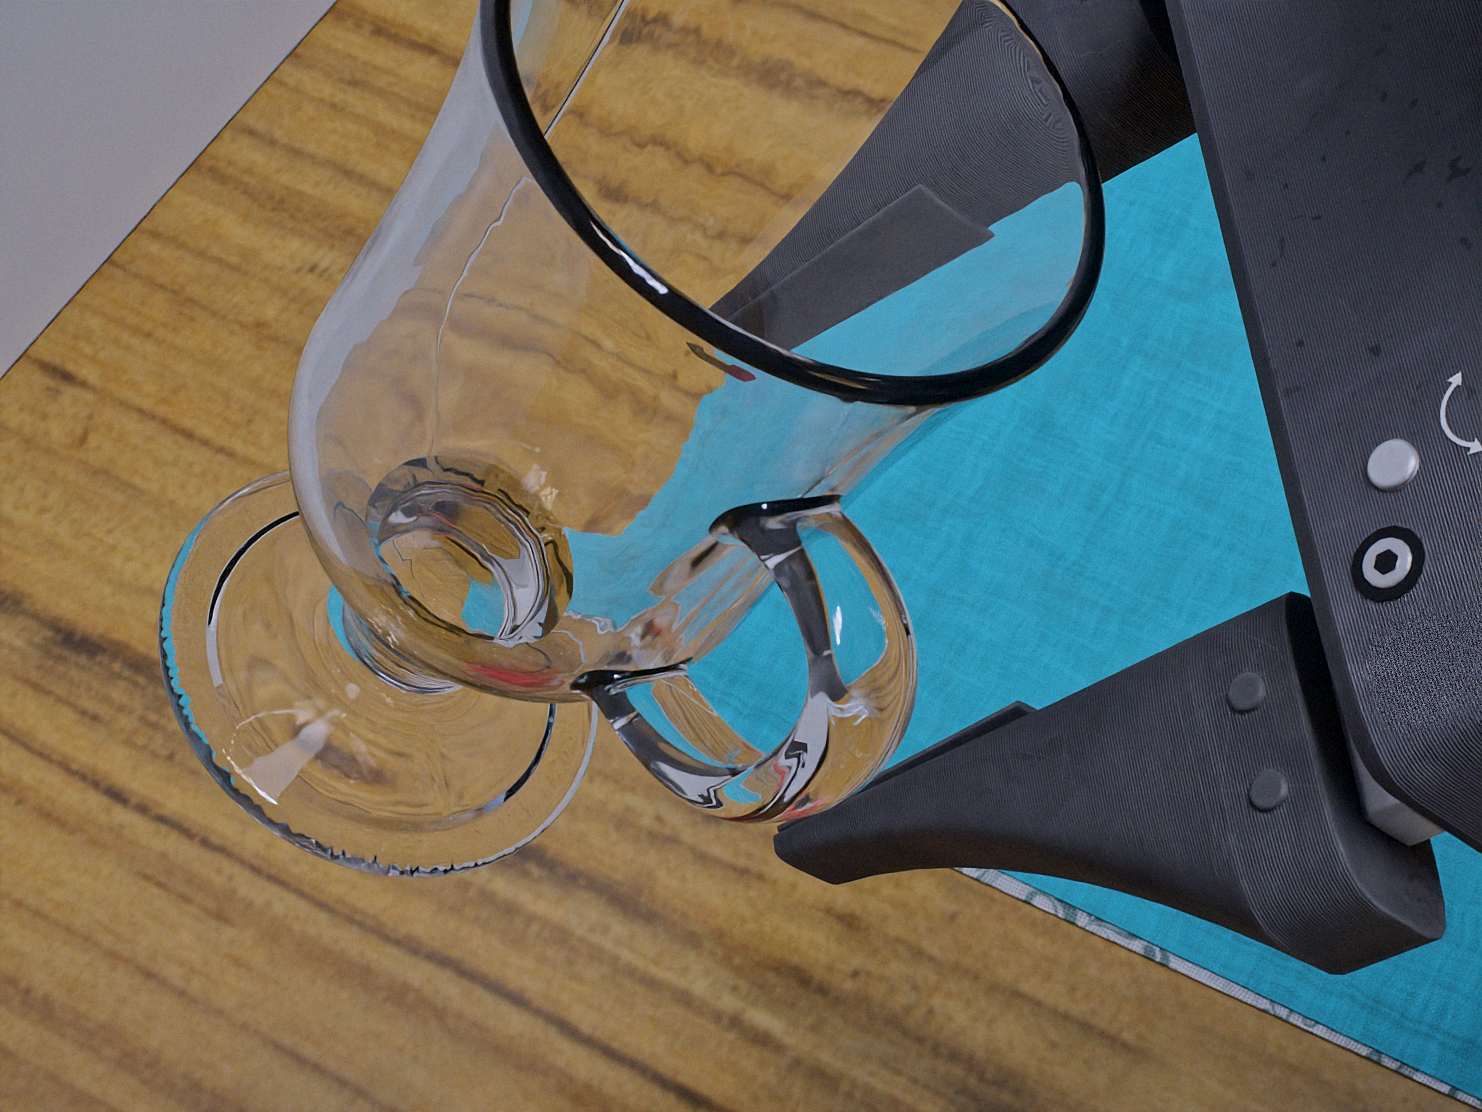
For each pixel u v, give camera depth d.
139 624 0.714
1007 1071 0.643
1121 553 0.716
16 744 0.696
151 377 0.757
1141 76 0.358
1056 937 0.661
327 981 0.659
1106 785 0.314
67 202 0.750
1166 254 0.768
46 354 0.762
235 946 0.664
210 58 0.783
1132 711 0.315
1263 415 0.738
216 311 0.769
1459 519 0.287
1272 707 0.302
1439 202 0.303
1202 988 0.653
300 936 0.665
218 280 0.775
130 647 0.710
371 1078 0.645
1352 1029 0.644
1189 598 0.708
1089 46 0.358
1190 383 0.745
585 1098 0.642
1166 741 0.310
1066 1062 0.643
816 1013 0.652
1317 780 0.295
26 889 0.674
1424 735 0.284
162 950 0.664
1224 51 0.331
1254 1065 0.642
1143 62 0.356
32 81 0.713
